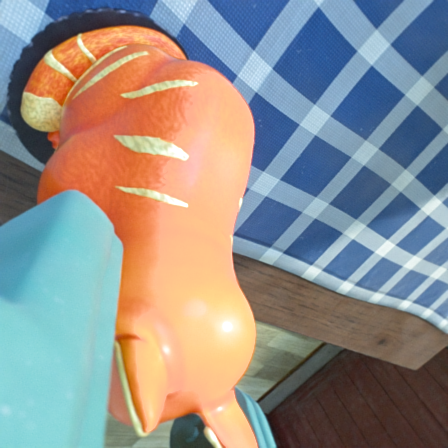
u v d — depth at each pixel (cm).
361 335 31.0
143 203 7.0
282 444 198.5
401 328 32.7
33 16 11.5
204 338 5.6
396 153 20.1
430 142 20.4
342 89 16.7
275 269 22.5
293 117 16.7
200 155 7.6
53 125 11.2
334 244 22.7
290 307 25.3
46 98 10.7
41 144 12.5
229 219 8.0
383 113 18.2
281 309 25.1
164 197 7.0
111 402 5.8
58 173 7.9
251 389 189.8
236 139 8.3
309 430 191.7
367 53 16.1
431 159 21.3
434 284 29.7
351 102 17.2
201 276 6.0
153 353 5.0
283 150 17.5
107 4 12.0
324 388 194.7
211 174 7.7
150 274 5.8
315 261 23.0
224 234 7.6
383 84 17.2
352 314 28.5
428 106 18.9
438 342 37.2
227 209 7.9
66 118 9.4
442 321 34.2
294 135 17.2
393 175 21.0
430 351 37.9
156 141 7.5
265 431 7.3
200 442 7.2
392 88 17.5
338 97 16.8
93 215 5.4
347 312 28.1
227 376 6.0
